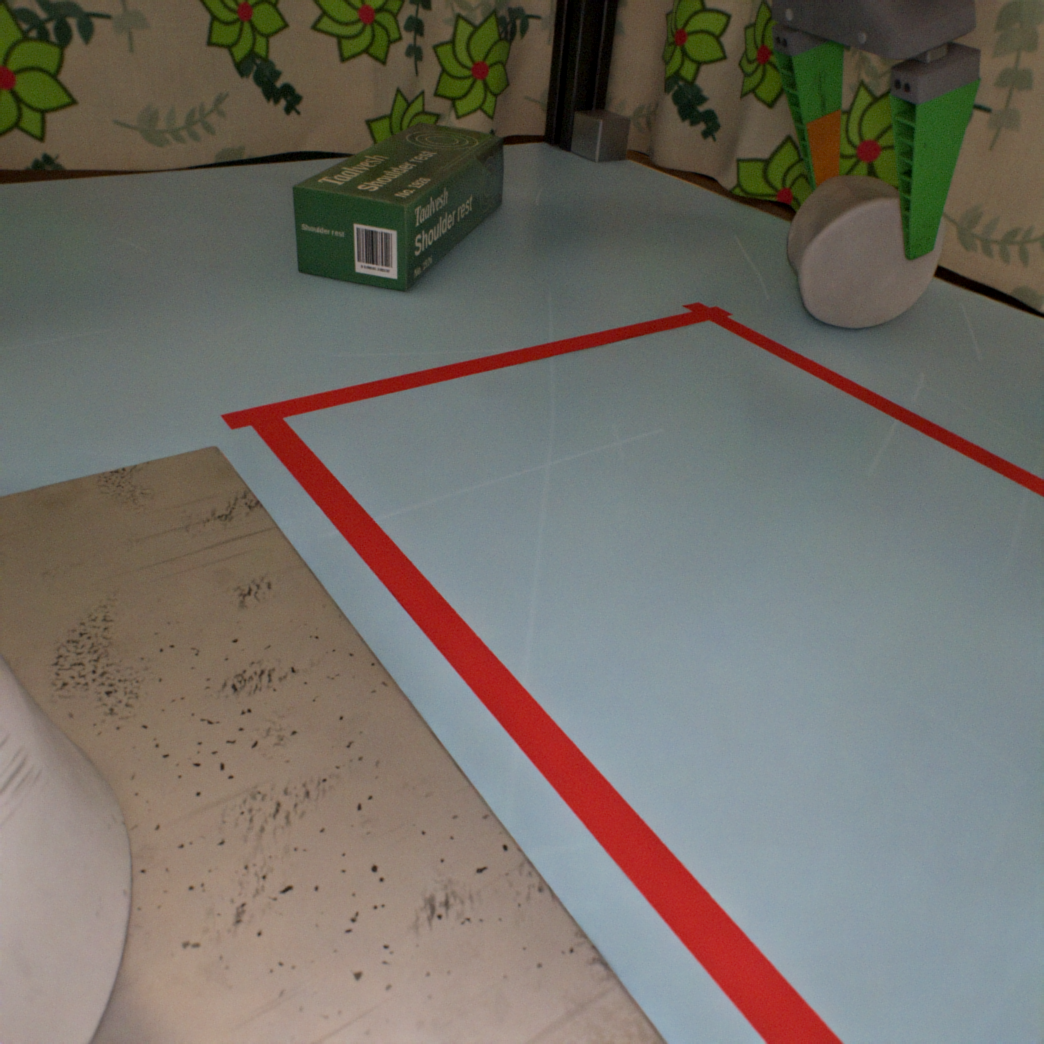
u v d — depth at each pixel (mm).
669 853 217
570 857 214
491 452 367
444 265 544
